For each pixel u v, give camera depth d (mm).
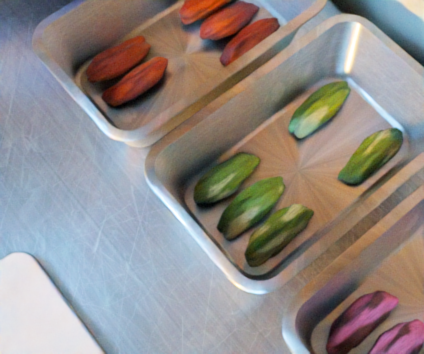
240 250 518
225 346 487
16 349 477
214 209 533
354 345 476
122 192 542
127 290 506
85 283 509
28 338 480
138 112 573
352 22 536
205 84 511
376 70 550
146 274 512
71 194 542
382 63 540
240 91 508
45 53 525
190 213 531
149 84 569
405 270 509
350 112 571
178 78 588
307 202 535
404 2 558
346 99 577
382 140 537
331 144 558
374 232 457
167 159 499
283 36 531
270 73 518
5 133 567
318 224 526
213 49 601
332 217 529
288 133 563
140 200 539
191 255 518
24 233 527
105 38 591
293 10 595
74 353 475
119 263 516
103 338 491
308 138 560
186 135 495
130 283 509
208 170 548
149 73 568
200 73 590
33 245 523
